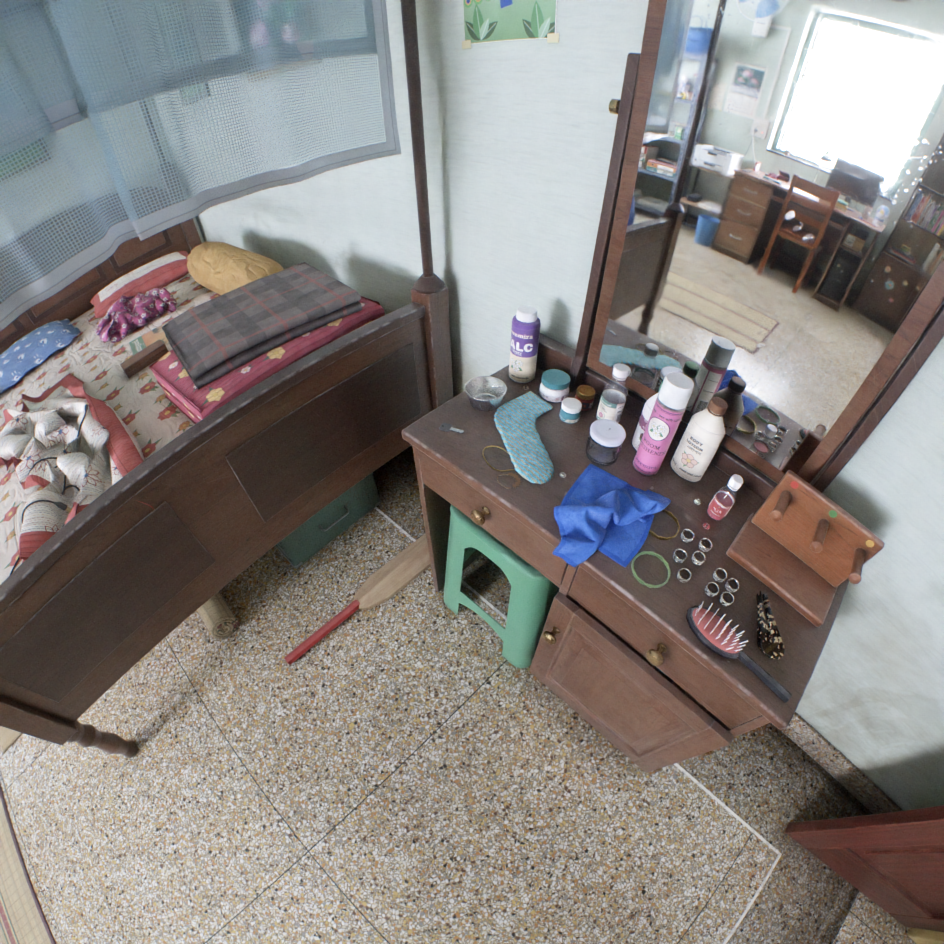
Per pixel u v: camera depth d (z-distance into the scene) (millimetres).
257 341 876
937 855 579
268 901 979
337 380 960
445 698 1254
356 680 1284
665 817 1068
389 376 1065
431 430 841
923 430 463
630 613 707
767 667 591
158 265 1456
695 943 896
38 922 871
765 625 612
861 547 550
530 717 1221
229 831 1067
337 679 1286
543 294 847
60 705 850
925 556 564
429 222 819
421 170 708
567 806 1099
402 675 1290
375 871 1027
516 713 1228
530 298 879
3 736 1158
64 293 1429
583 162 569
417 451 885
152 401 1054
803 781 1077
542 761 1161
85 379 1178
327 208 1078
